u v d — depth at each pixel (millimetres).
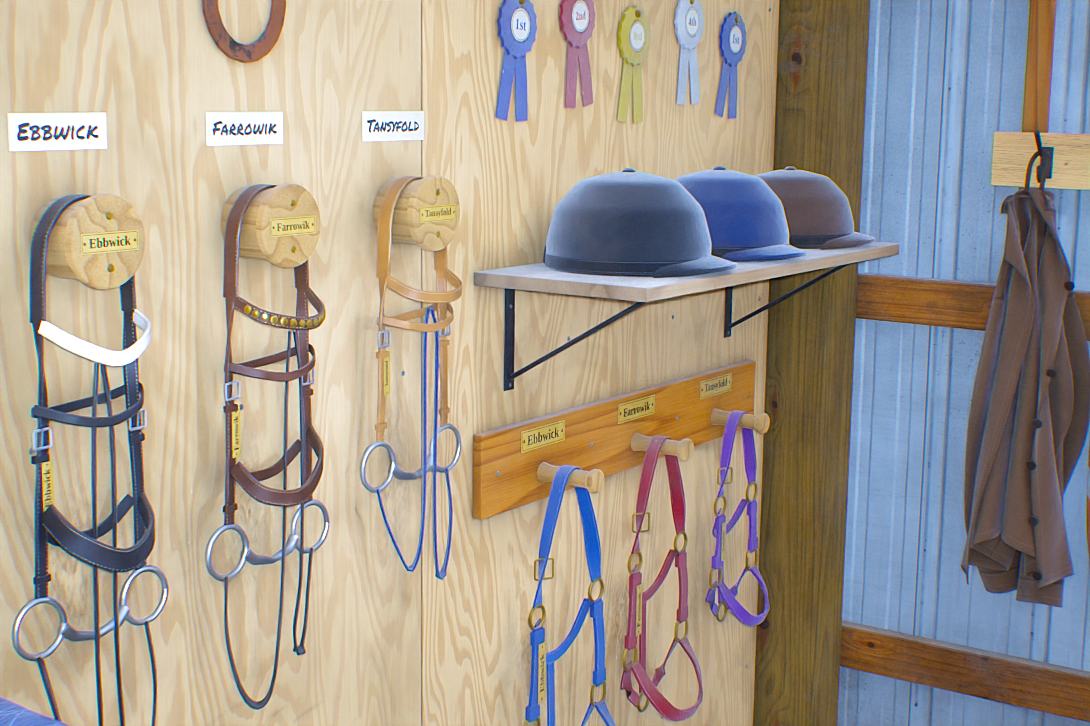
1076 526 3094
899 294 3193
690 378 2931
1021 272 2885
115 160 1821
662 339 2867
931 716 3319
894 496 3306
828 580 3275
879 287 3215
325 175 2107
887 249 2892
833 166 3088
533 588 2613
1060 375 2946
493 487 2459
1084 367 2986
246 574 2066
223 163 1957
